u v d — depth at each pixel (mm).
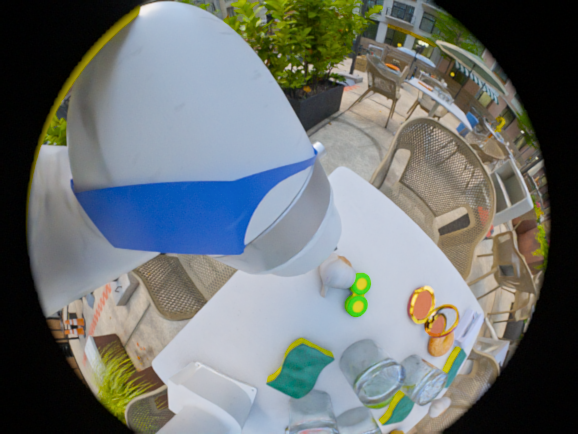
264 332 192
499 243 379
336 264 177
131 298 817
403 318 180
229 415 76
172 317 293
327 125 1419
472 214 328
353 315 175
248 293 216
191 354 169
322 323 194
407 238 233
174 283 408
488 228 234
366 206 260
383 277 212
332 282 174
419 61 2004
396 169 1184
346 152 1259
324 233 82
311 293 213
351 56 3357
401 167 1194
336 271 171
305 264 90
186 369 135
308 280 220
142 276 312
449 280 189
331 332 187
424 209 555
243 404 111
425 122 349
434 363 120
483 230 262
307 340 182
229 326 195
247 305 209
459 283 181
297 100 1074
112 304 758
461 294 169
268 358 174
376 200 264
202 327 192
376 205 260
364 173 1167
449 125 1735
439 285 190
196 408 69
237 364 168
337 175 287
